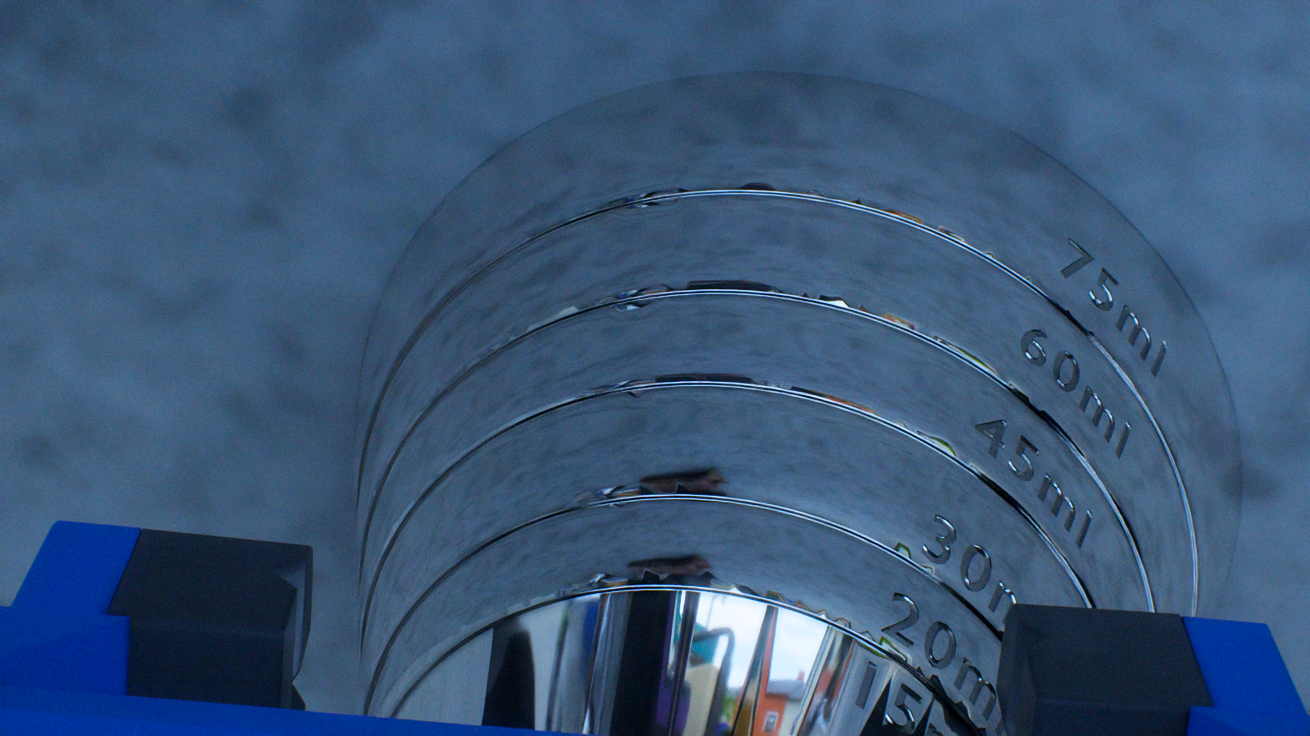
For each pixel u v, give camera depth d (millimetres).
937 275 235
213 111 256
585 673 213
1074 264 242
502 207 247
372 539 242
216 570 203
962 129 244
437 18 249
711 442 223
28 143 259
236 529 274
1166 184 247
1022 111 245
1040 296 239
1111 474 236
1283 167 244
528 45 249
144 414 270
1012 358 234
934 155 242
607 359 230
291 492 272
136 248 263
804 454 223
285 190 258
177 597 198
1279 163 244
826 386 227
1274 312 250
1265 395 254
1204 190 246
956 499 225
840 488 221
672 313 232
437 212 255
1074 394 236
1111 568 234
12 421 272
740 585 215
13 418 272
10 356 269
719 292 232
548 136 250
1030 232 241
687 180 240
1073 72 243
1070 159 247
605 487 222
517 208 246
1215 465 250
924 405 228
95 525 208
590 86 250
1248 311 251
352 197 257
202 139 257
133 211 261
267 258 261
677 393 227
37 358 269
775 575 216
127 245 263
